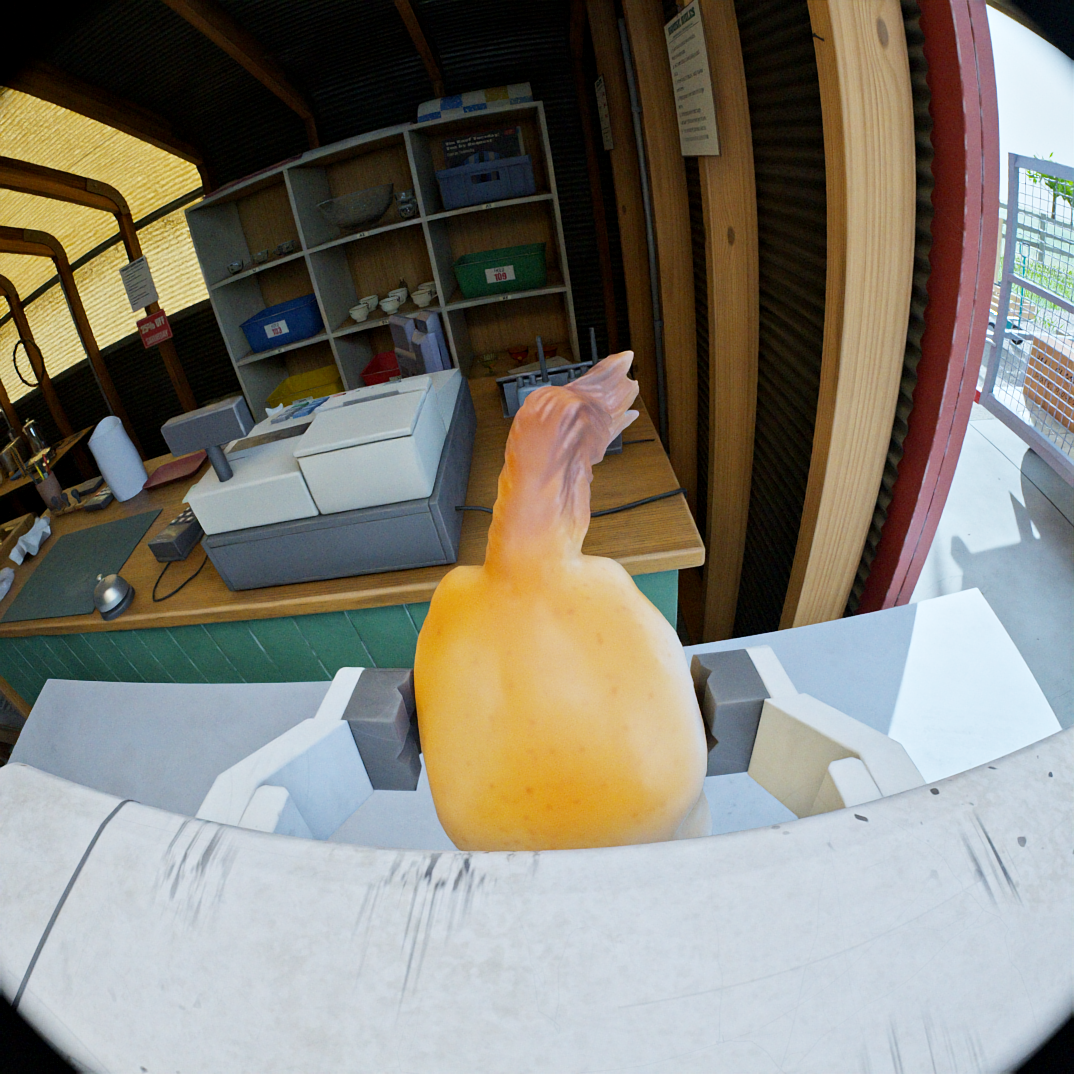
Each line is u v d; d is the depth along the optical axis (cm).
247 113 165.4
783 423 89.8
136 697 63.7
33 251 164.8
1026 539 169.0
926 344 47.3
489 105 158.5
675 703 8.0
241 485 60.8
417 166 164.1
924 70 26.7
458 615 8.8
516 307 240.8
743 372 97.4
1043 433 149.5
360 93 174.1
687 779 7.6
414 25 124.9
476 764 7.8
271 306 217.8
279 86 139.7
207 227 172.9
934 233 39.5
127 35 77.0
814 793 7.2
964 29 20.6
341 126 185.1
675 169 108.1
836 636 57.4
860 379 50.6
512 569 8.6
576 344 209.9
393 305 202.3
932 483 53.8
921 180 35.8
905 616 57.2
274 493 61.7
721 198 76.2
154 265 212.7
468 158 181.0
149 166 170.1
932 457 51.4
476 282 196.2
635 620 8.6
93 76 86.4
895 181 36.3
